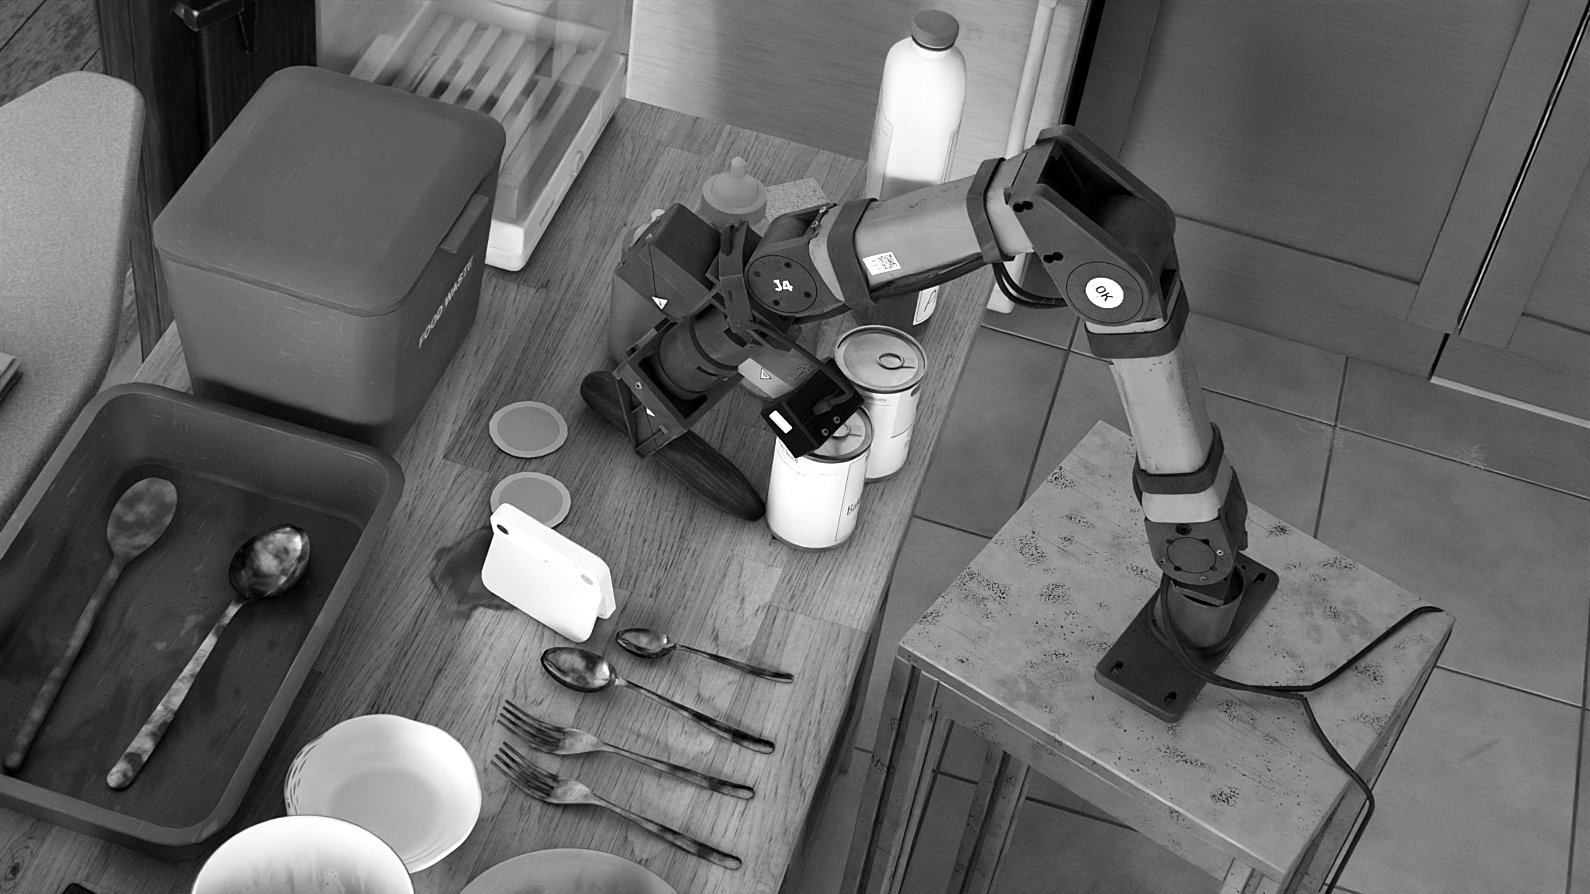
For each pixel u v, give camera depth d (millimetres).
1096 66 3200
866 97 3220
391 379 1849
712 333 1800
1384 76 3089
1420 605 1932
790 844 1723
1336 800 1790
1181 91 3199
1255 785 1786
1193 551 1784
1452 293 3293
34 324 2035
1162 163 3292
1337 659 1882
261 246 1788
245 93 2482
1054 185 1657
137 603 1799
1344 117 3152
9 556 1744
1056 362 3430
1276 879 1744
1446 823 2936
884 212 1694
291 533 1845
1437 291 3298
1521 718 3068
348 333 1794
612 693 1797
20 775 1678
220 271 1783
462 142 1897
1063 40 3066
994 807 2397
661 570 1886
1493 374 3454
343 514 1884
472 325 2044
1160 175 3307
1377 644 1893
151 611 1795
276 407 1894
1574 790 2996
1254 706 1839
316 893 1597
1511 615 3192
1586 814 2969
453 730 1756
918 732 1897
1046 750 1818
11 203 2137
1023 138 3124
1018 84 3135
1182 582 1818
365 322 1781
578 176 2201
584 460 1958
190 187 1828
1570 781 3003
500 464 1944
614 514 1921
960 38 3109
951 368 2082
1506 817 2952
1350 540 3255
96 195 2157
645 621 1849
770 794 1750
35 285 2068
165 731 1721
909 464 1997
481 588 1852
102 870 1635
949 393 2060
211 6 2334
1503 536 3294
